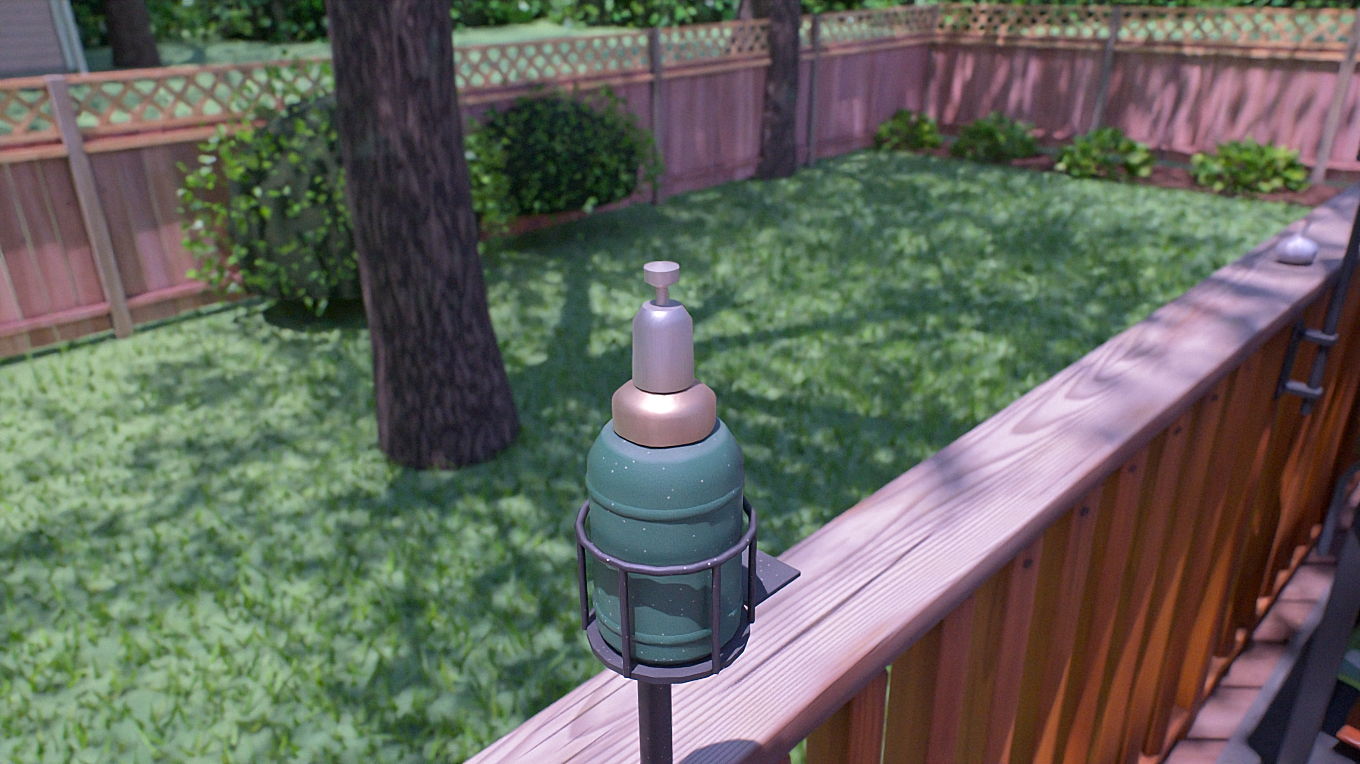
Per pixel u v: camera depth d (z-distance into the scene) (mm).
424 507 4082
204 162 5794
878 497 994
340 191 5695
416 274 4095
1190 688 1984
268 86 5979
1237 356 1358
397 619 3414
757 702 726
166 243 6037
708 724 706
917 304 6337
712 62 8991
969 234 7874
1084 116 10544
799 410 4936
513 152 7221
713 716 713
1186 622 1762
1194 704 2017
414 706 3023
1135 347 1355
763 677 750
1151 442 1390
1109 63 10173
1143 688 1684
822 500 4080
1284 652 2283
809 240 7524
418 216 4000
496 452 4503
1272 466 1946
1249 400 1738
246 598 3532
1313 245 1662
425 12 3768
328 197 5685
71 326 5794
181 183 6003
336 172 5701
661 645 467
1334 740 1786
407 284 4114
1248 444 1762
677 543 444
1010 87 11013
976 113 11389
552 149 7267
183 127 5924
